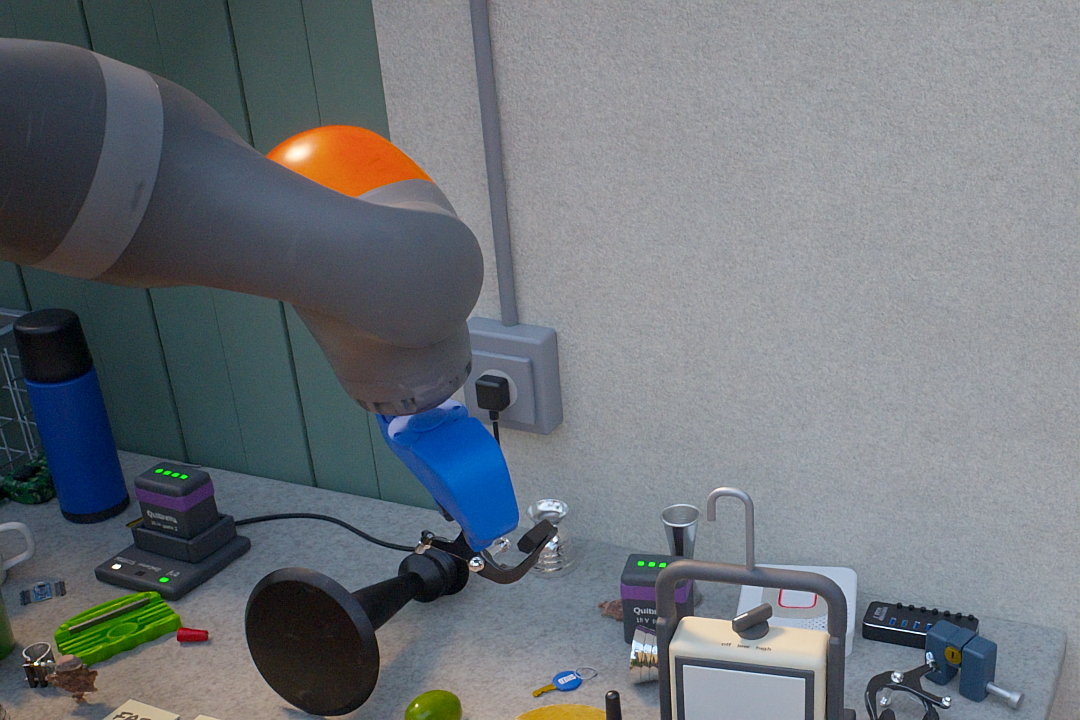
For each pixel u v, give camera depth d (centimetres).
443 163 152.8
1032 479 150.1
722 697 124.2
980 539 155.5
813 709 123.7
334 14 149.0
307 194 87.0
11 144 74.1
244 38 154.0
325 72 152.6
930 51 132.1
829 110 137.6
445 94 148.8
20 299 181.0
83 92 78.2
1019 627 157.7
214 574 161.9
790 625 150.6
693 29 137.7
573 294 155.8
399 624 154.5
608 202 149.2
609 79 142.7
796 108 138.4
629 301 154.2
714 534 165.7
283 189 86.1
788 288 147.9
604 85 143.1
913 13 130.9
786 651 122.6
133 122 80.2
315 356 171.9
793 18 134.3
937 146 136.1
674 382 157.4
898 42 132.5
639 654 143.2
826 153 139.7
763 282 148.4
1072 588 155.0
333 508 175.6
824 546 162.0
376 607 144.3
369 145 96.2
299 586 135.6
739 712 124.8
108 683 143.9
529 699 143.8
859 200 141.0
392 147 97.7
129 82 81.4
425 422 107.6
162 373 179.9
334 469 179.7
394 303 91.9
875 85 135.1
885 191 139.8
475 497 102.3
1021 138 133.4
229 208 84.1
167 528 160.7
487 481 102.6
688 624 125.6
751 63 137.6
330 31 150.1
